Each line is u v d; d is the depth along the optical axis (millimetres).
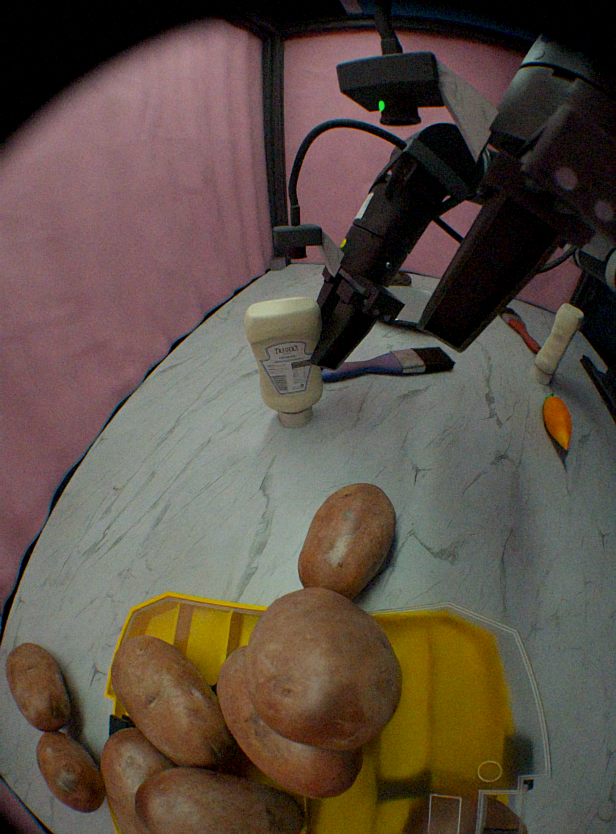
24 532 210
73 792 56
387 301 178
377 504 222
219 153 310
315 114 338
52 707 105
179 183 279
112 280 265
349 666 77
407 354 405
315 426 337
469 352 455
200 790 72
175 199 293
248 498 281
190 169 277
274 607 113
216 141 281
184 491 282
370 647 88
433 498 288
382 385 385
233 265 555
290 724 64
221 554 246
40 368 200
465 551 256
